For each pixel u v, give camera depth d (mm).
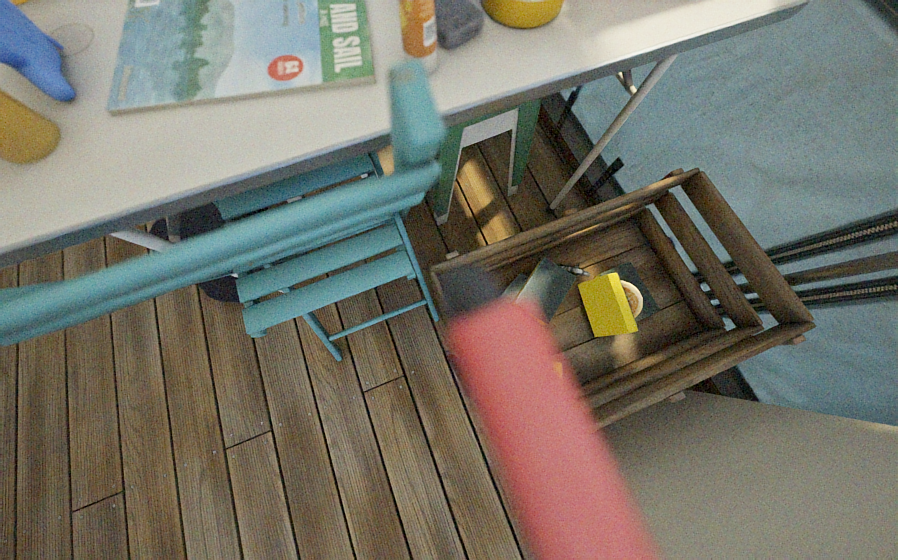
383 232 543
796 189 524
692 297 728
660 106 707
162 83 299
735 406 602
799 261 556
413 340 932
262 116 295
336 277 518
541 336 67
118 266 149
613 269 741
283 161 282
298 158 283
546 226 564
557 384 62
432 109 129
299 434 854
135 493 809
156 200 269
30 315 146
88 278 147
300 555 773
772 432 490
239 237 155
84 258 1001
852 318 518
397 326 944
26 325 166
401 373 904
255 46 314
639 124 781
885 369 501
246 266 522
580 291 745
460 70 315
